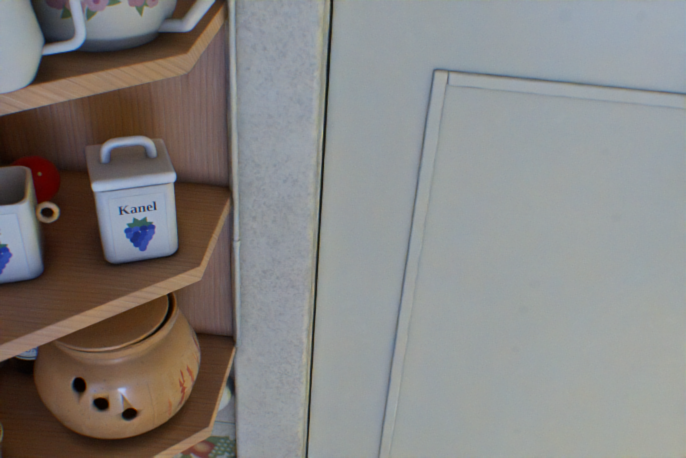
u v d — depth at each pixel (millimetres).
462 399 1048
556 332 964
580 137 804
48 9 556
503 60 761
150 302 801
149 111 812
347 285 947
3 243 659
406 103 797
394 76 781
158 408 792
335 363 1027
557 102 783
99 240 754
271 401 1047
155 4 584
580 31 738
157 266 725
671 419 1037
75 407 767
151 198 692
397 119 809
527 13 732
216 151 834
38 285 689
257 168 830
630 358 979
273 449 1106
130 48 604
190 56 613
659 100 767
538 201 853
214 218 802
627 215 855
